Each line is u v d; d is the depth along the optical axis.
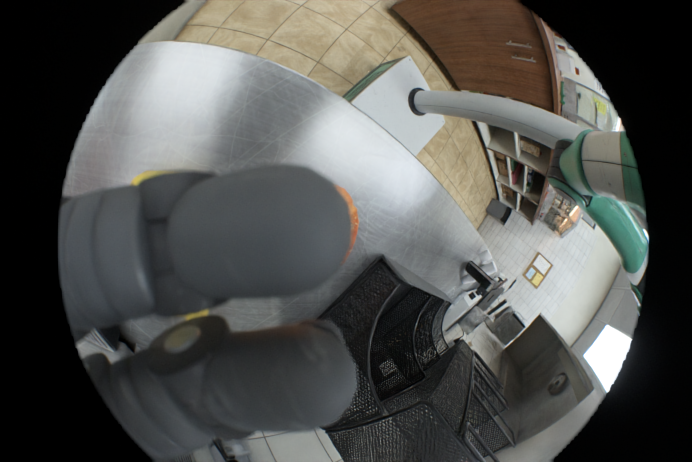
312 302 0.177
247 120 0.062
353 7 0.317
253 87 0.053
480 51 0.357
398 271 0.160
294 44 0.429
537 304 1.673
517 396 0.595
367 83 0.559
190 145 0.053
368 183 0.121
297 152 0.086
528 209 2.010
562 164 0.109
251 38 0.309
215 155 0.064
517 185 1.639
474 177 1.758
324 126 0.083
